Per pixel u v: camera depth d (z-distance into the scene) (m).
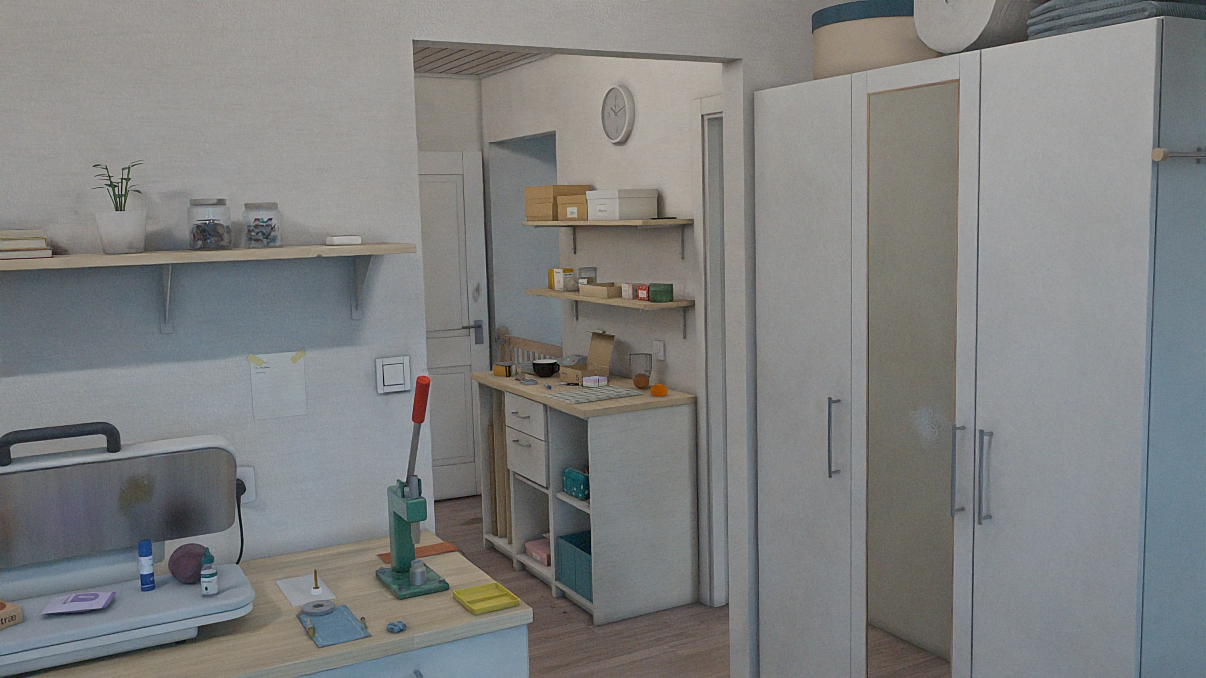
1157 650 2.085
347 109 2.442
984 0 2.281
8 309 2.145
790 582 3.000
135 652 1.919
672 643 4.083
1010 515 2.292
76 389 2.219
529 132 5.667
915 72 2.429
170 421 2.315
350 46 2.432
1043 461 2.205
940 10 2.394
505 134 5.948
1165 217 1.973
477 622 2.028
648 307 4.270
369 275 2.503
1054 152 2.122
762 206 2.975
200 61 2.279
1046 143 2.137
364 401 2.524
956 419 2.403
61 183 2.171
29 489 1.901
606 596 4.285
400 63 2.493
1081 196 2.076
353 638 1.955
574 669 3.874
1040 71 2.136
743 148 2.996
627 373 4.933
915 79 2.430
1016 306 2.234
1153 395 2.004
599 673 3.835
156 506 2.047
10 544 1.947
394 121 2.498
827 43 2.778
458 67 5.862
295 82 2.380
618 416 4.236
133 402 2.275
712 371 4.323
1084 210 2.072
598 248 5.086
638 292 4.462
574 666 3.899
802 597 2.957
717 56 2.925
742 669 3.209
